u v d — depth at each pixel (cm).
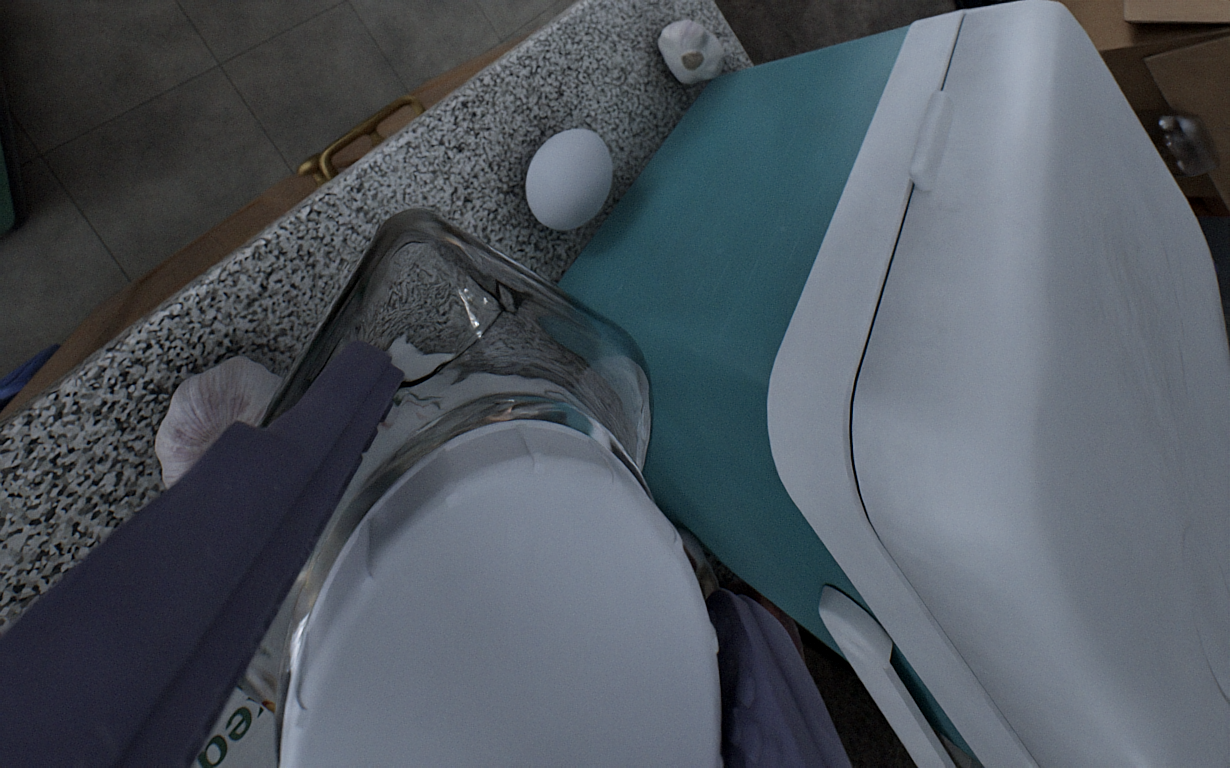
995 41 33.2
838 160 32.4
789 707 6.5
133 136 99.8
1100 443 19.5
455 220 37.8
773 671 7.0
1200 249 34.4
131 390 26.6
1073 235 23.8
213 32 111.8
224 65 111.1
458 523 6.5
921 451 17.9
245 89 111.9
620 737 6.3
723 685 7.3
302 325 31.2
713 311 28.2
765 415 22.5
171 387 27.4
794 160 35.1
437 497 6.7
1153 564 18.9
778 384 22.5
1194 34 160.9
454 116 40.0
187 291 29.3
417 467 7.5
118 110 99.7
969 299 20.9
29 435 24.4
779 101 43.2
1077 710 16.6
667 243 35.9
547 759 6.1
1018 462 16.7
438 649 6.1
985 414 17.6
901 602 20.0
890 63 38.0
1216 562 21.8
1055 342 19.9
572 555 6.8
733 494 26.6
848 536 20.1
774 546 26.6
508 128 42.1
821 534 21.6
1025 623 16.0
